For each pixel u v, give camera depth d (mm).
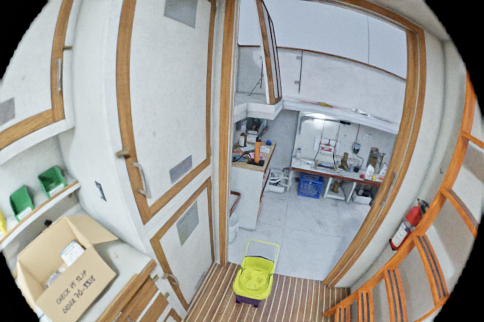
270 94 1239
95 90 303
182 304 845
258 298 897
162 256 627
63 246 384
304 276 1314
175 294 753
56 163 510
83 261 302
